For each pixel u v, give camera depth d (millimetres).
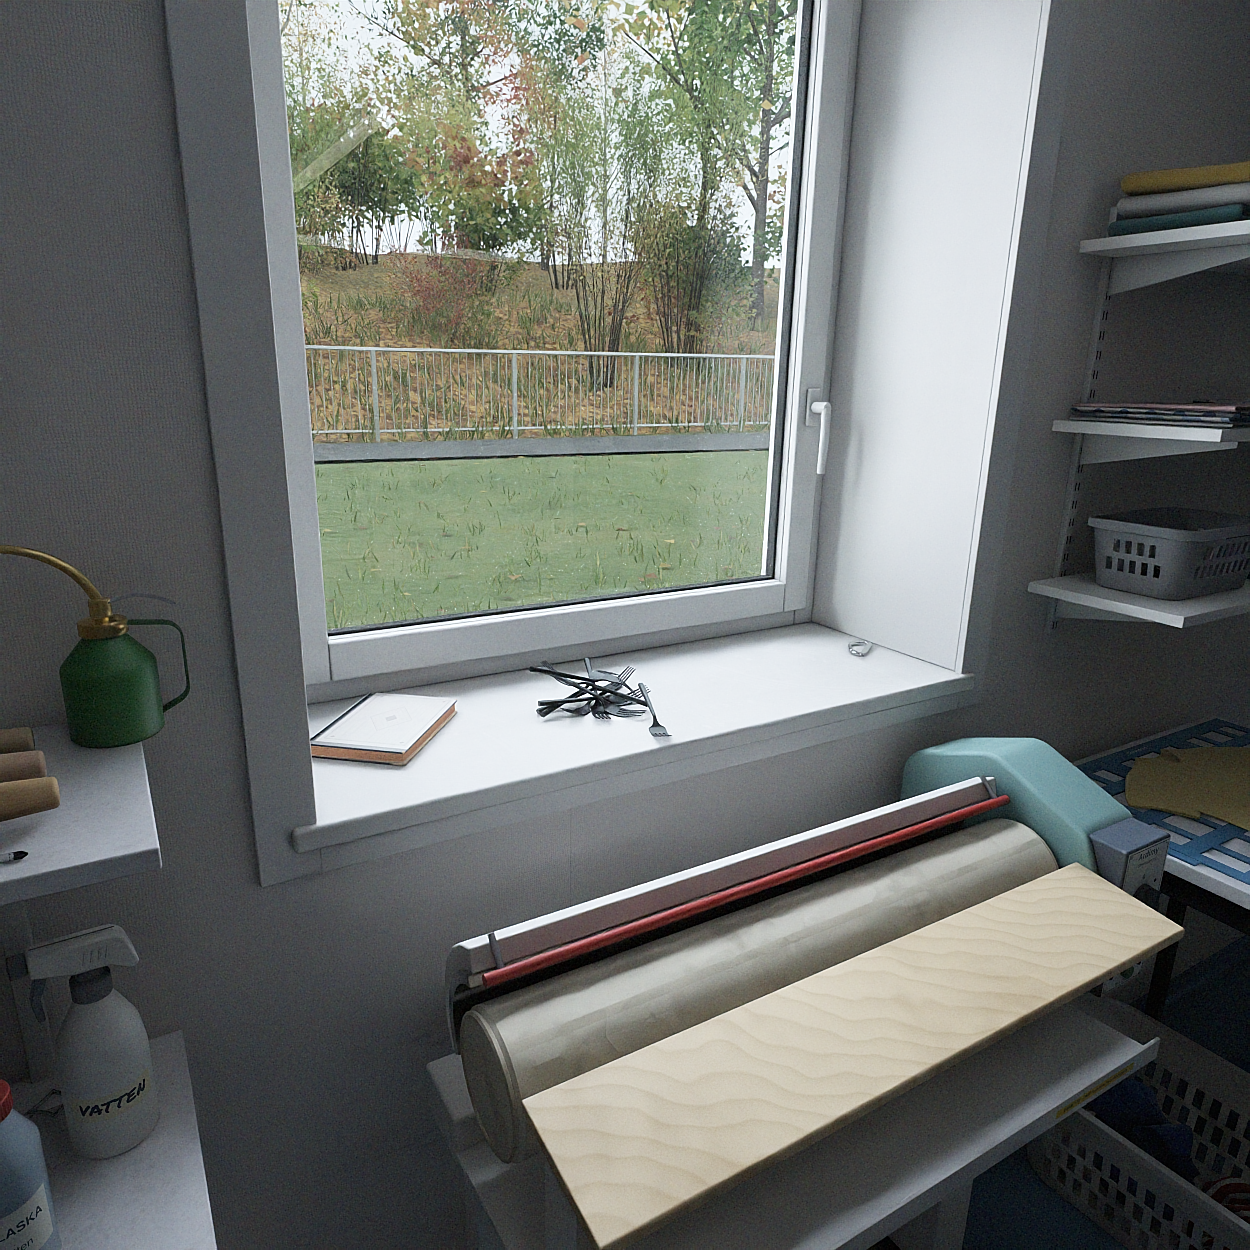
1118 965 1021
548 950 929
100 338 784
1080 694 1763
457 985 923
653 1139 768
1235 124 1557
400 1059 1142
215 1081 1018
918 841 1308
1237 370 1762
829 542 1760
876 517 1645
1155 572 1582
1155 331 1589
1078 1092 1049
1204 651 1985
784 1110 806
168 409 825
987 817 1326
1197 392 1708
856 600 1716
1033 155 1302
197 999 982
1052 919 1088
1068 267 1425
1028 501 1523
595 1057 858
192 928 959
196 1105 1013
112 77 743
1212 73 1489
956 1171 942
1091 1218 1729
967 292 1418
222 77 771
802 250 1584
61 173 742
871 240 1573
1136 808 1565
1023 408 1455
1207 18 1447
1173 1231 1708
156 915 936
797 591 1759
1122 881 1165
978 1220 1727
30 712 829
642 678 1475
